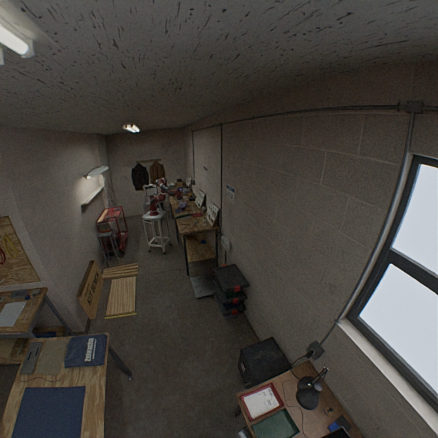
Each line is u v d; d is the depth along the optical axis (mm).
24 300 1382
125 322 2259
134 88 978
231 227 2488
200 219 3179
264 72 787
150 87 1006
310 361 1155
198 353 1912
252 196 1802
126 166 5011
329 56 505
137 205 5619
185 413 1302
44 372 890
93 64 547
